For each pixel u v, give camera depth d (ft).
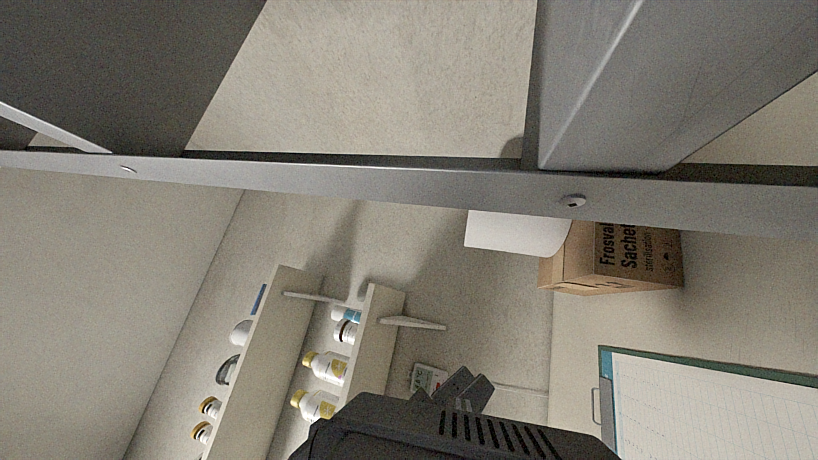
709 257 0.854
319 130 2.188
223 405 1.866
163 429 2.801
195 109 0.693
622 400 1.145
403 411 0.250
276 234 3.314
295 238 3.207
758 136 0.760
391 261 2.746
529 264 2.361
